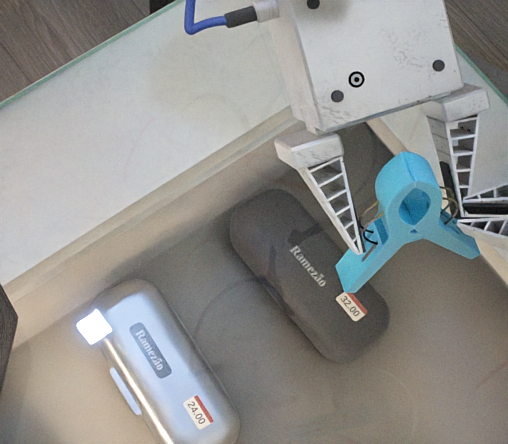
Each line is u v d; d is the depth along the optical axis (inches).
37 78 77.65
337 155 22.78
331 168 23.66
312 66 21.87
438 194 22.77
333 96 22.03
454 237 24.44
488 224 22.38
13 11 79.65
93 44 78.89
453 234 24.41
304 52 21.77
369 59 22.11
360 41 21.98
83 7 80.03
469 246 24.99
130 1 80.40
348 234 24.08
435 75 22.51
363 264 24.66
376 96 22.32
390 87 22.34
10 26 79.16
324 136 22.79
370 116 22.41
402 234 23.75
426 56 22.37
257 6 22.20
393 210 22.85
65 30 79.23
